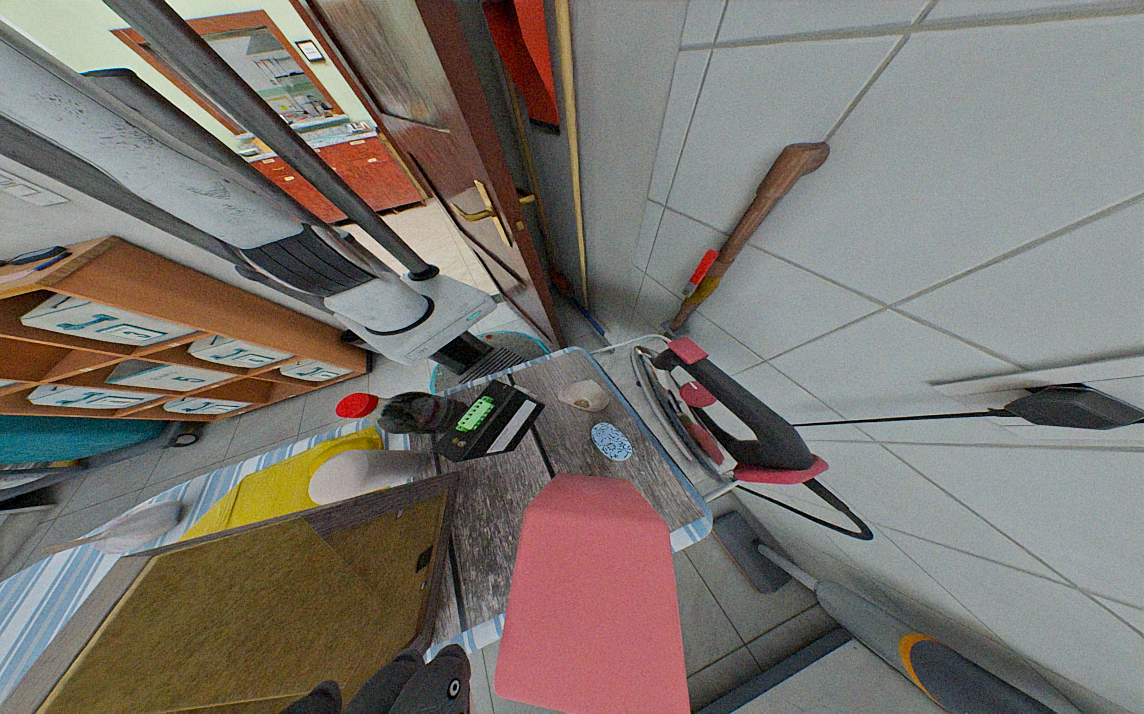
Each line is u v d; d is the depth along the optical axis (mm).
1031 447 209
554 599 99
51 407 904
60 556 283
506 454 296
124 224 730
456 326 526
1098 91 125
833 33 184
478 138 313
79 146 194
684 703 81
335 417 1280
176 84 1893
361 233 2763
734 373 508
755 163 273
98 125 191
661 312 635
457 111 292
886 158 194
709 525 237
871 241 226
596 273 914
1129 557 196
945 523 304
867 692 520
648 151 401
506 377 366
